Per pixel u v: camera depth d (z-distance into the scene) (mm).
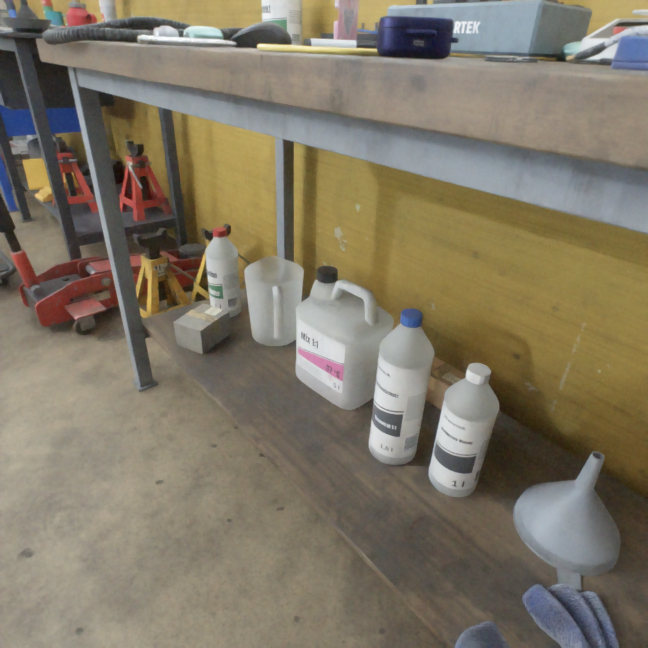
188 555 915
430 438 935
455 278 1112
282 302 1078
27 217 2518
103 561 898
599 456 687
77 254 1848
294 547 938
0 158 2526
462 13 669
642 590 682
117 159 2674
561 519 710
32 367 1415
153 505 1010
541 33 614
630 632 631
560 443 1031
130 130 2389
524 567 706
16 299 1775
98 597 840
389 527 757
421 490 823
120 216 1107
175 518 985
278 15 1110
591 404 949
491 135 271
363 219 1289
